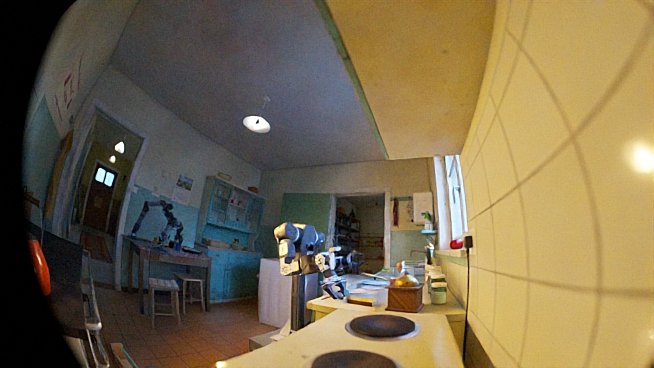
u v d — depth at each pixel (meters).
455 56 0.331
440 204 1.764
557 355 0.088
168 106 1.827
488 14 0.231
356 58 0.357
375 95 0.457
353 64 0.372
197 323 1.245
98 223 2.176
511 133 0.273
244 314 1.955
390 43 0.321
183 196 2.157
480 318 0.383
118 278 0.885
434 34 0.292
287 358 0.242
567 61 0.109
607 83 0.068
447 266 1.079
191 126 2.312
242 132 2.584
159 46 0.993
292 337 0.335
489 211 0.405
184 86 1.580
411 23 0.277
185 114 2.051
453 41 0.299
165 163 1.884
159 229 1.691
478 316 0.402
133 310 0.742
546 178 0.184
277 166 3.746
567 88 0.121
